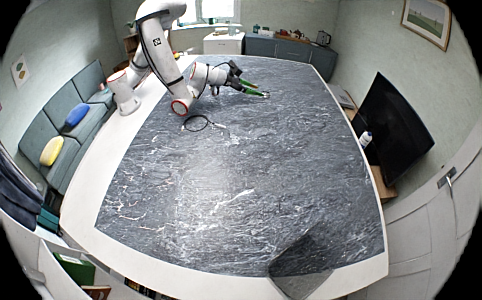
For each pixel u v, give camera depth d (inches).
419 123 15.90
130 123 24.99
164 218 14.92
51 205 31.75
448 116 9.32
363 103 38.59
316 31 66.97
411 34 15.01
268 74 37.81
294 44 62.89
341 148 22.13
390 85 25.02
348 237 13.11
